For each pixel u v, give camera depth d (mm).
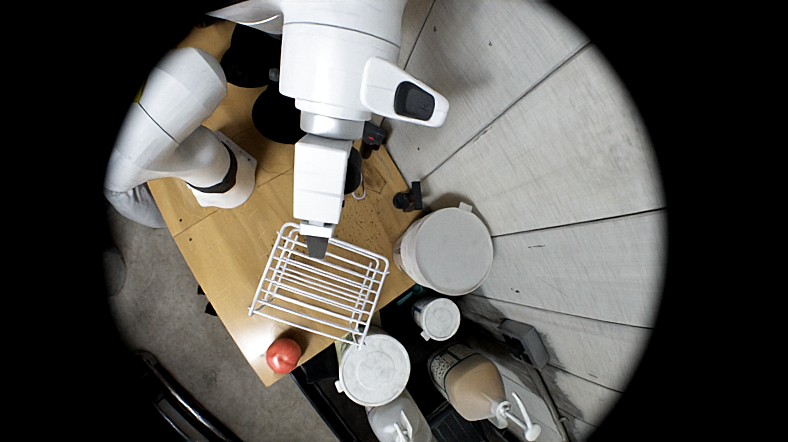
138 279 1278
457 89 396
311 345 650
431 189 652
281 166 674
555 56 242
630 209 258
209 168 443
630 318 320
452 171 534
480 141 420
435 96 171
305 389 728
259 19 170
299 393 1432
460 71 369
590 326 406
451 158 513
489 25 285
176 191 605
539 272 462
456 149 485
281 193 668
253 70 617
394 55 165
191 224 608
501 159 402
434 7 334
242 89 666
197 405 1271
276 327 634
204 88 312
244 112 662
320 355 730
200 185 482
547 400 641
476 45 319
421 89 167
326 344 659
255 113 657
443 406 1599
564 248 381
